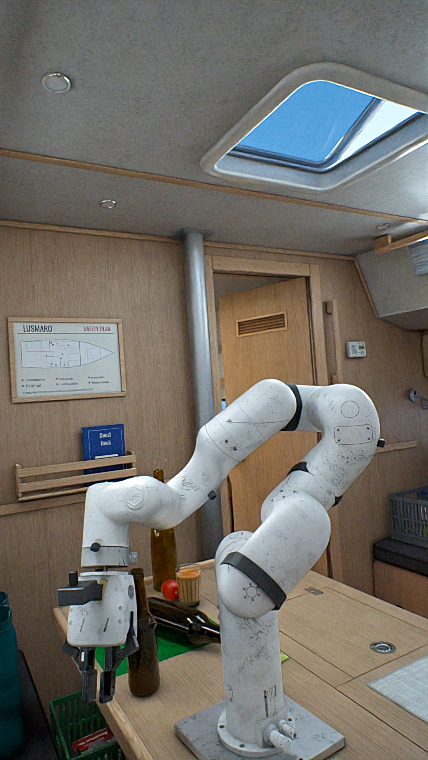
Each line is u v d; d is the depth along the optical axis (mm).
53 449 1861
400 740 772
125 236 2042
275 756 736
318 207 1916
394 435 2754
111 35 942
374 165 1554
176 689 950
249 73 1082
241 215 1944
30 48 961
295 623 1182
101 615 741
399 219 2102
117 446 1941
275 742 722
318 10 915
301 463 801
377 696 884
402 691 891
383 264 2569
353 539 2558
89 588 702
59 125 1232
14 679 1172
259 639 758
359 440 754
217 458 783
